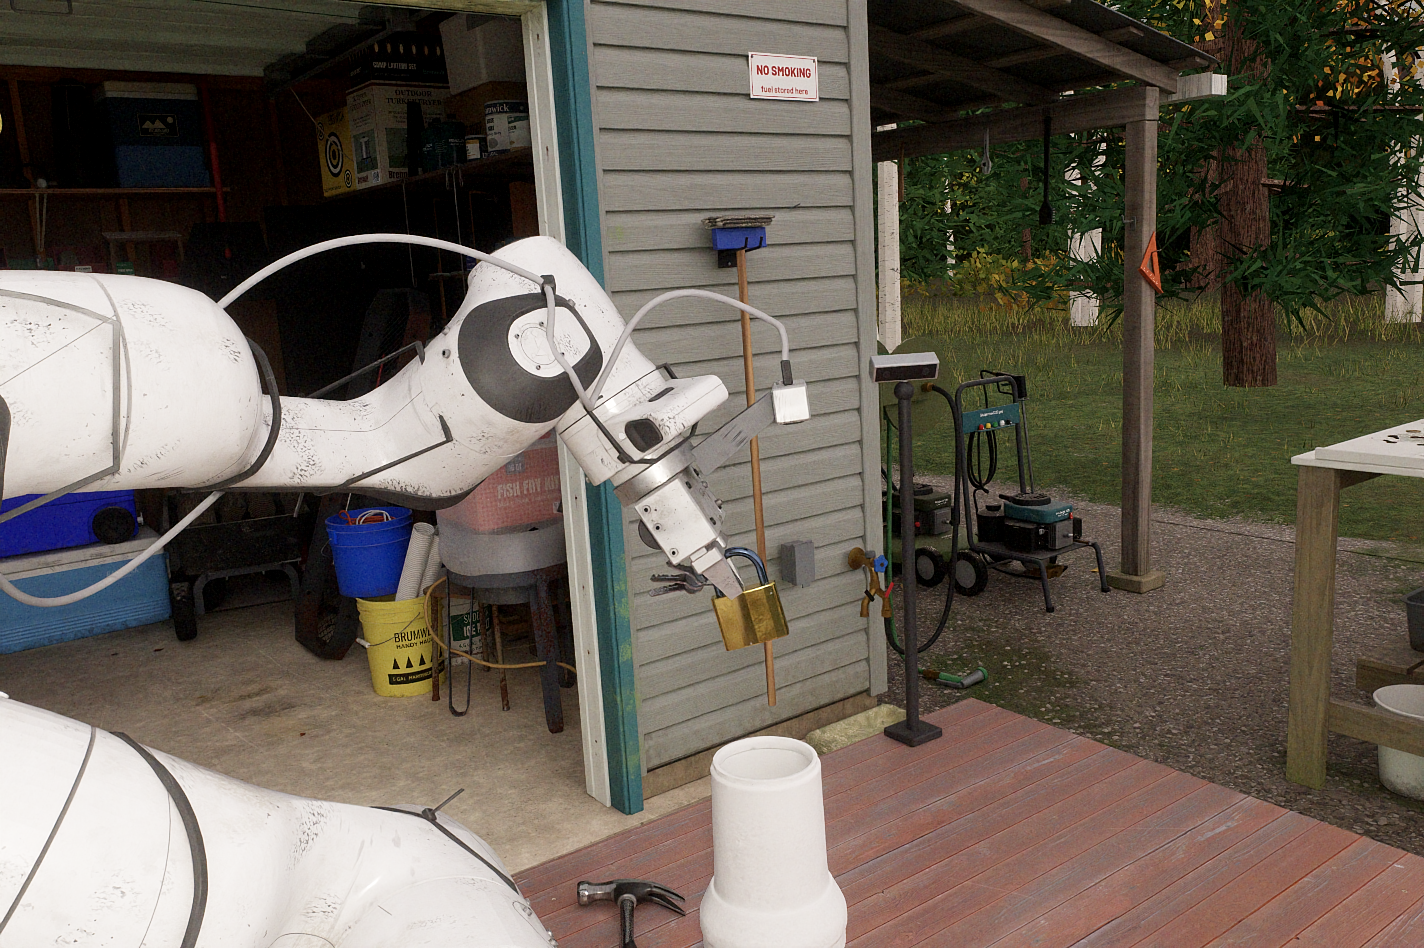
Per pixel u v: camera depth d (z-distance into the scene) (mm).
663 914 1216
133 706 4178
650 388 810
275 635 4937
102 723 4028
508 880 560
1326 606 2938
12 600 4866
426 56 4835
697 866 1309
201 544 4832
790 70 3185
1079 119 4730
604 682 3097
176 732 3905
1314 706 3006
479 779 3400
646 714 3150
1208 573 5045
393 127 4777
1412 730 2854
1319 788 3034
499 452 757
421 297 4560
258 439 647
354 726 3866
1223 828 1325
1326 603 2937
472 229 5228
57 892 415
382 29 3702
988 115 5094
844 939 900
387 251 5731
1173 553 5397
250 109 6251
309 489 743
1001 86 4809
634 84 2891
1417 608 3243
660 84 2937
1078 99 4719
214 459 592
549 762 3490
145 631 5109
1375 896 1173
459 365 714
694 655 3236
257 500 4926
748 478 3270
